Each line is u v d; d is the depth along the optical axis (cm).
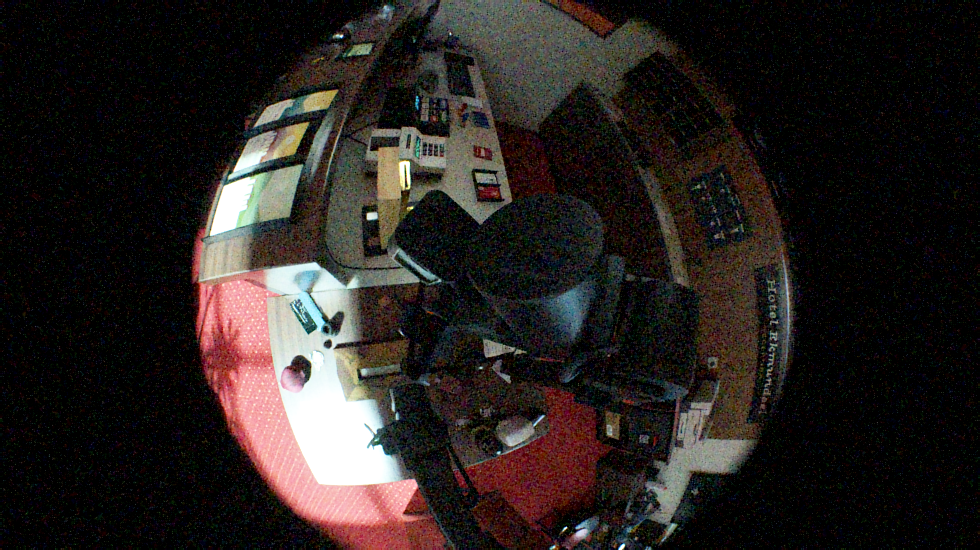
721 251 100.7
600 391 29.5
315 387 41.1
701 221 111.9
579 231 8.2
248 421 53.8
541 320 8.6
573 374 13.6
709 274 112.3
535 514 129.8
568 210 9.1
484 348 65.0
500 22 74.0
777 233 51.2
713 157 87.3
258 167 17.4
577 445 163.3
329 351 45.5
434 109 67.6
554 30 80.1
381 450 45.0
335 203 51.8
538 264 8.1
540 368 45.4
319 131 24.1
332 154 25.4
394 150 35.3
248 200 16.7
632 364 9.9
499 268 8.8
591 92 131.6
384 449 30.7
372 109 60.3
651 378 8.7
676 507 84.6
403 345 52.9
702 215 110.1
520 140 199.4
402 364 51.4
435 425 23.5
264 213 18.6
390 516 83.1
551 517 135.2
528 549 56.9
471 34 83.9
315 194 23.7
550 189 201.3
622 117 146.5
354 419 44.2
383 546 64.7
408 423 23.0
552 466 148.2
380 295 54.7
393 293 56.4
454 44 85.2
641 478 126.4
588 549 83.6
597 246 7.5
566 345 11.2
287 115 19.5
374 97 61.1
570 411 165.8
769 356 56.5
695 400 91.3
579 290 7.4
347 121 28.5
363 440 43.5
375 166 53.6
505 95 156.4
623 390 10.5
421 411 28.8
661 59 74.4
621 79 123.3
